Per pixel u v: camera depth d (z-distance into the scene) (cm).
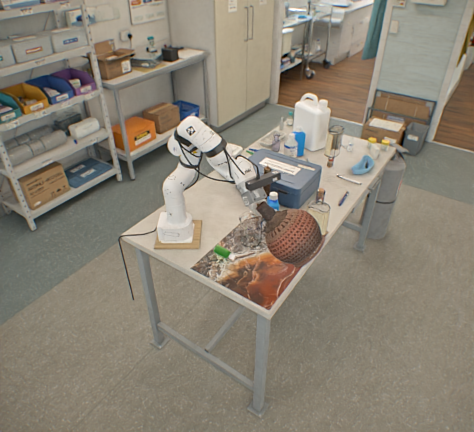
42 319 223.7
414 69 384.6
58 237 284.1
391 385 190.5
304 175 178.9
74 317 225.0
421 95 393.2
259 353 151.8
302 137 212.7
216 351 206.7
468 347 207.2
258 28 414.9
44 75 287.1
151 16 361.7
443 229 290.6
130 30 345.4
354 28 656.0
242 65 413.8
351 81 576.7
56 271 255.6
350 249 272.6
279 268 146.4
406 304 232.3
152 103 404.0
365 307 230.7
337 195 187.1
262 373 159.0
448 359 201.6
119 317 225.1
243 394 187.5
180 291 241.0
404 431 172.1
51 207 296.2
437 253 269.0
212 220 171.1
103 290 242.0
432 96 387.5
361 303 233.1
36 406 181.5
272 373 196.4
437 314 225.9
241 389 189.5
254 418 178.0
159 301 234.6
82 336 214.4
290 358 203.3
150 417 178.2
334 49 633.2
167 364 200.6
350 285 244.9
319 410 180.8
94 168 334.1
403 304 232.4
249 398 185.8
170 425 175.3
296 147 208.3
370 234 279.8
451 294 238.3
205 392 188.3
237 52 398.1
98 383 191.8
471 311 227.2
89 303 233.6
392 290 241.5
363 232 263.9
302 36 634.7
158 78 398.9
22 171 266.0
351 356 204.1
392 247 274.3
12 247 275.0
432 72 376.2
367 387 189.9
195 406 182.6
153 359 202.9
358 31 677.5
